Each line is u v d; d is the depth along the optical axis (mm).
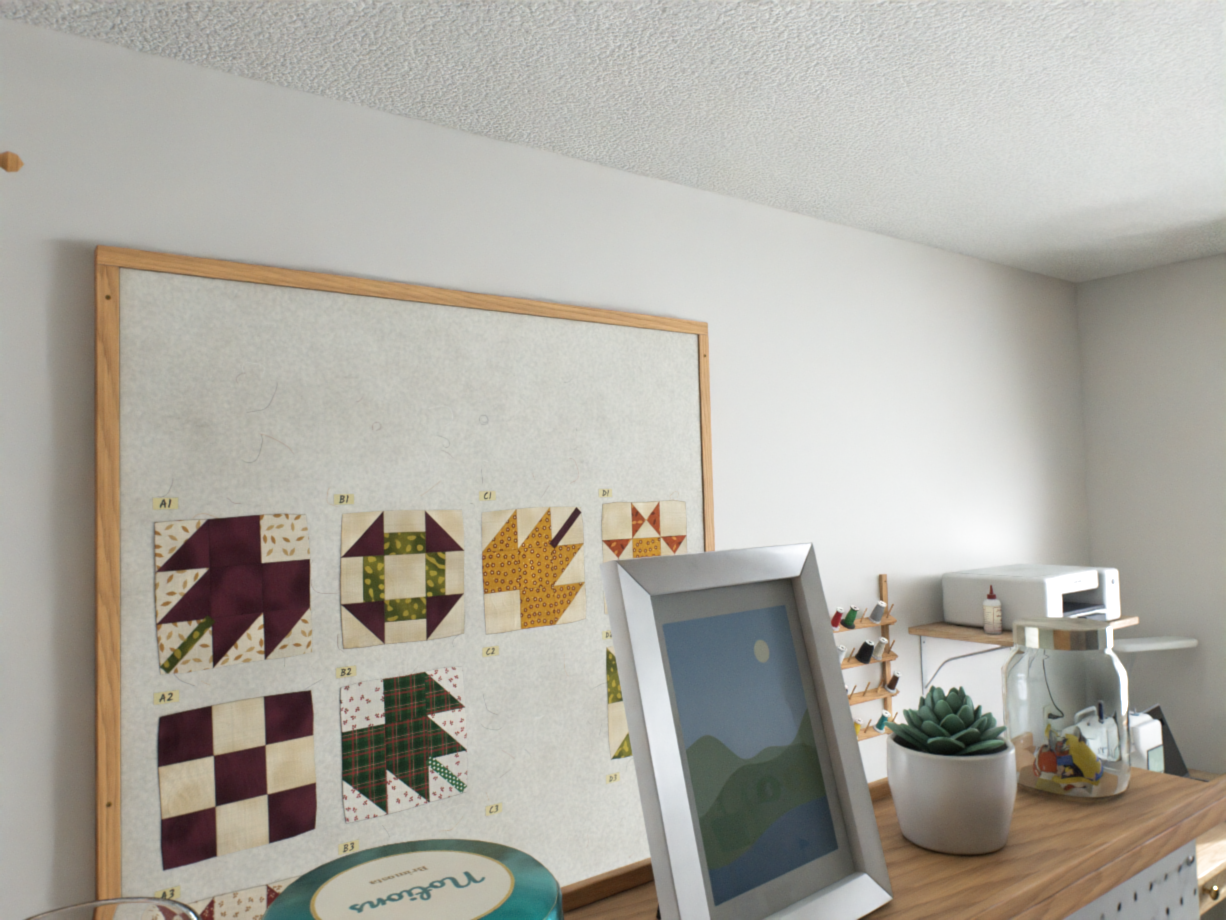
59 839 1322
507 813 1739
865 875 510
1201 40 1496
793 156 1970
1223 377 2905
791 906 474
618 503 1937
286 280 1531
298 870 1498
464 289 1771
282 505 1513
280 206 1563
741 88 1631
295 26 1378
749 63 1537
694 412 2085
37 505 1327
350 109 1649
